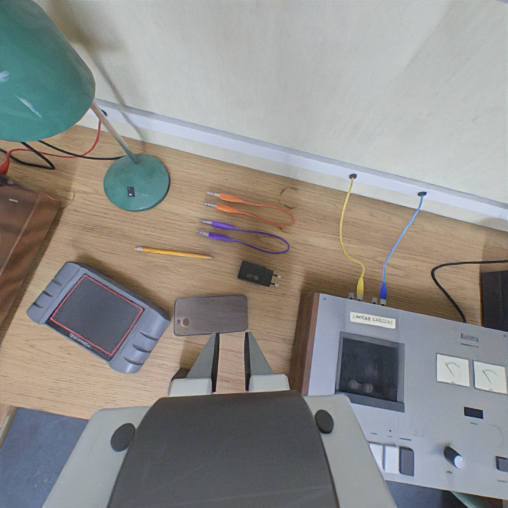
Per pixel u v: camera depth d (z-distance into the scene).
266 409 0.052
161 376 0.391
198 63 0.302
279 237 0.472
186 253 0.442
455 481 0.323
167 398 0.058
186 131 0.418
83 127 0.492
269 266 0.459
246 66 0.292
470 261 0.489
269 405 0.054
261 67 0.289
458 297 0.485
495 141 0.319
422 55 0.240
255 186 0.500
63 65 0.199
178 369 0.396
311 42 0.250
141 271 0.430
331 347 0.350
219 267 0.448
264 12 0.233
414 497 1.088
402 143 0.357
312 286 0.458
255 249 0.464
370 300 0.463
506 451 0.340
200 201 0.478
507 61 0.230
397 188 0.448
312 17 0.229
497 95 0.262
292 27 0.241
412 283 0.482
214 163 0.503
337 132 0.364
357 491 0.052
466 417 0.346
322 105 0.323
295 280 0.457
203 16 0.248
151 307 0.383
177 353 0.402
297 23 0.236
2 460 0.963
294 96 0.318
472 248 0.519
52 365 0.378
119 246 0.438
